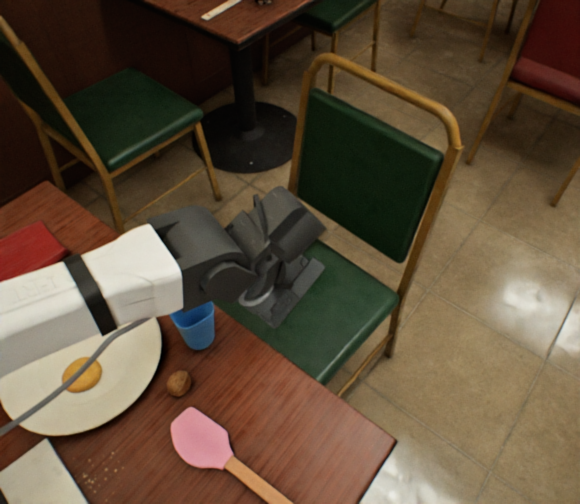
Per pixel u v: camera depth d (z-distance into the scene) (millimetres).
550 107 2498
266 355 790
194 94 2376
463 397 1513
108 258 368
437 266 1834
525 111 2471
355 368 1566
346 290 1207
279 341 1114
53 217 969
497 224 1976
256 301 472
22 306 328
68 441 698
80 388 732
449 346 1623
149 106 1670
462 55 2804
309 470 681
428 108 907
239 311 1162
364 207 1139
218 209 1995
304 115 1137
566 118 2441
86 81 1869
